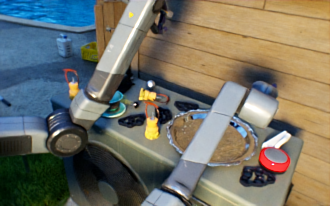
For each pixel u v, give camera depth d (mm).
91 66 3219
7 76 2821
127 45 615
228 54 1231
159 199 463
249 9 1096
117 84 681
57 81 2797
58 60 3318
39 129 633
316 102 1088
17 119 638
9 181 1584
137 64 1591
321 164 1182
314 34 995
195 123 975
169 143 833
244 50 1178
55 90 2618
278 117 1213
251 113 583
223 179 736
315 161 1192
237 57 1211
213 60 1290
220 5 1160
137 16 595
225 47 1226
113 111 995
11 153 617
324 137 1130
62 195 1491
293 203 1352
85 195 1220
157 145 848
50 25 4627
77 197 1337
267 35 1095
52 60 3304
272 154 785
